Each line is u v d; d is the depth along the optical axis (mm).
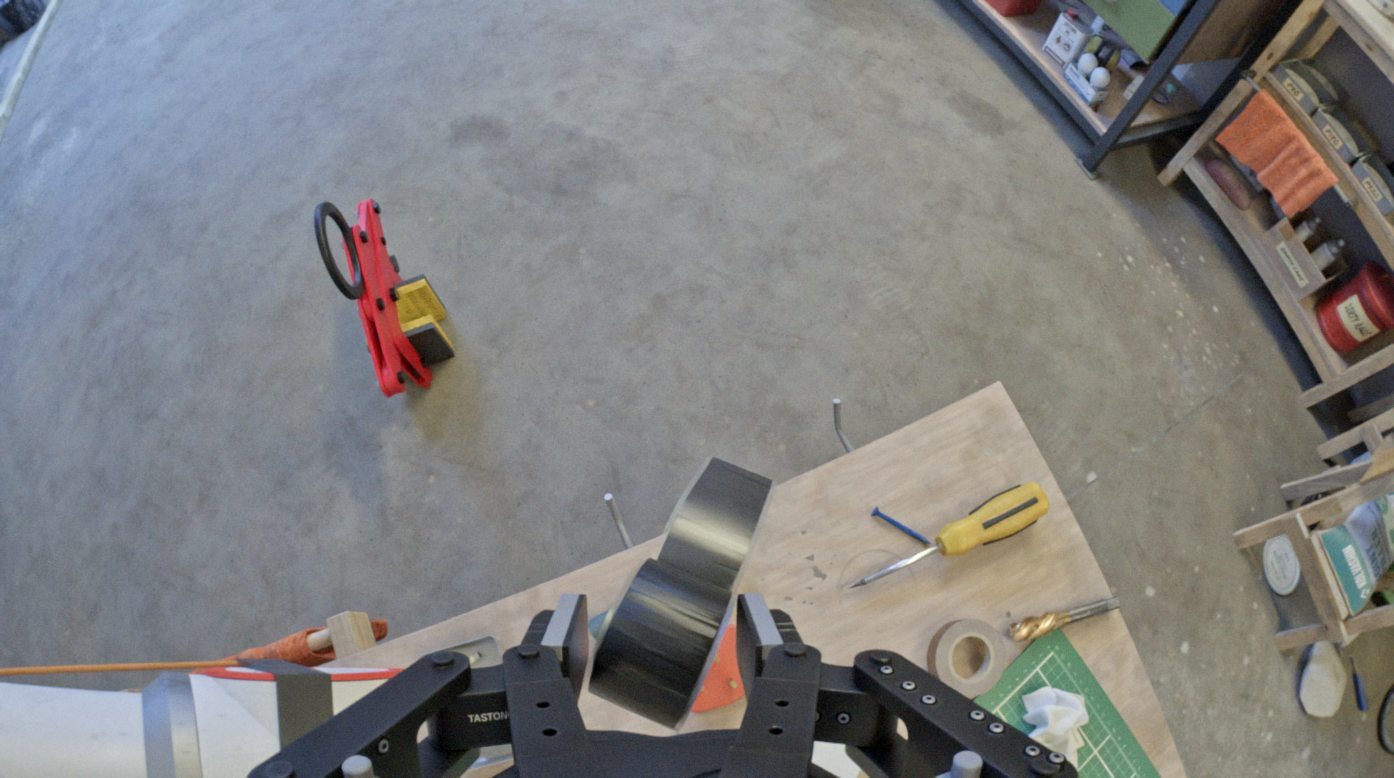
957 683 425
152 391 1360
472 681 123
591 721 430
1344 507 955
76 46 2050
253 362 1396
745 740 90
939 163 1665
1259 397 1420
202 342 1415
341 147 1661
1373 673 1098
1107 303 1511
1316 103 1115
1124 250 1584
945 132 1715
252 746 215
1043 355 1445
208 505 1256
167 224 1568
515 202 1576
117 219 1585
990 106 1774
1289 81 1113
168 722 196
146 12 2090
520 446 1335
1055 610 462
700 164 1631
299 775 76
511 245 1525
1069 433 1369
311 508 1267
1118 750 413
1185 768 1061
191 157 1673
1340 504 964
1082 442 1361
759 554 480
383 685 109
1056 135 1745
